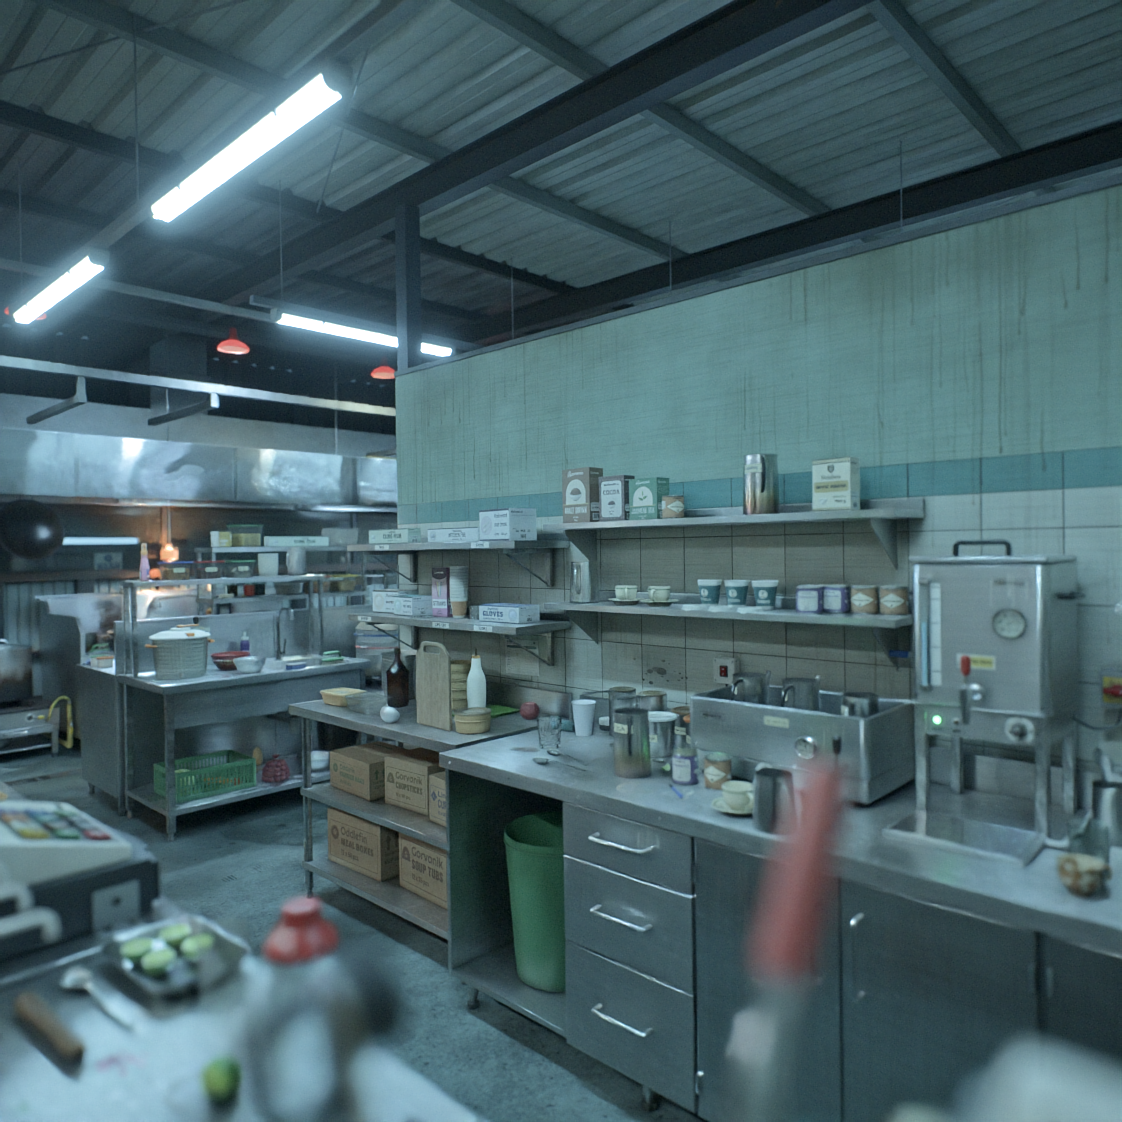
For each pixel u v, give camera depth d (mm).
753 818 1988
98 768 5191
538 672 3491
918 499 2375
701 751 2468
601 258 5659
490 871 2926
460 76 3449
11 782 5733
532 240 5288
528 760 2672
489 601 3701
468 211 4822
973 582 1968
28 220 4857
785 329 2678
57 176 4301
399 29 3172
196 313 5959
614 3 3001
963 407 2307
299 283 6101
